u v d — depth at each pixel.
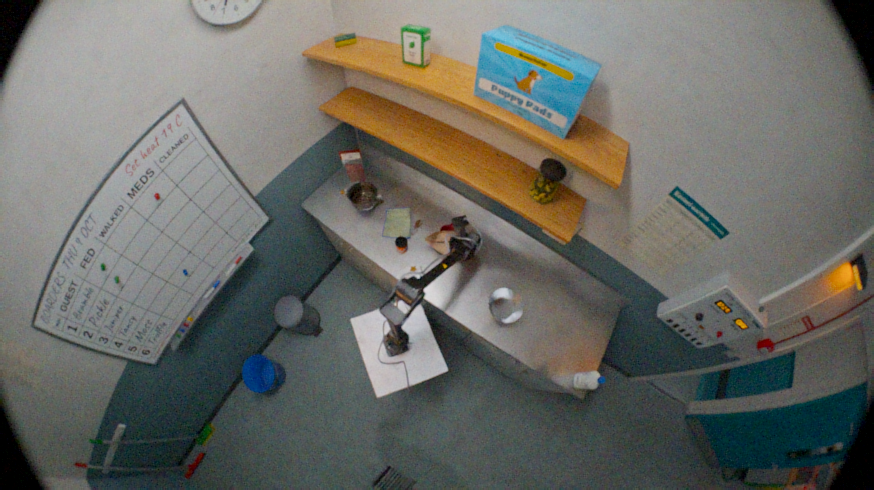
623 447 1.585
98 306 0.533
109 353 0.601
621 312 1.340
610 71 0.568
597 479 1.470
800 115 0.193
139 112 0.488
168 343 0.979
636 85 0.545
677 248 0.809
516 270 1.385
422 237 1.458
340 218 1.499
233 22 0.579
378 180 1.632
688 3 0.277
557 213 0.932
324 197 1.566
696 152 0.540
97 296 0.524
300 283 1.978
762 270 0.532
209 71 0.653
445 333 1.915
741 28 0.211
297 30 0.852
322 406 1.769
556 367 1.154
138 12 0.268
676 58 0.408
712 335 0.822
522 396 1.858
